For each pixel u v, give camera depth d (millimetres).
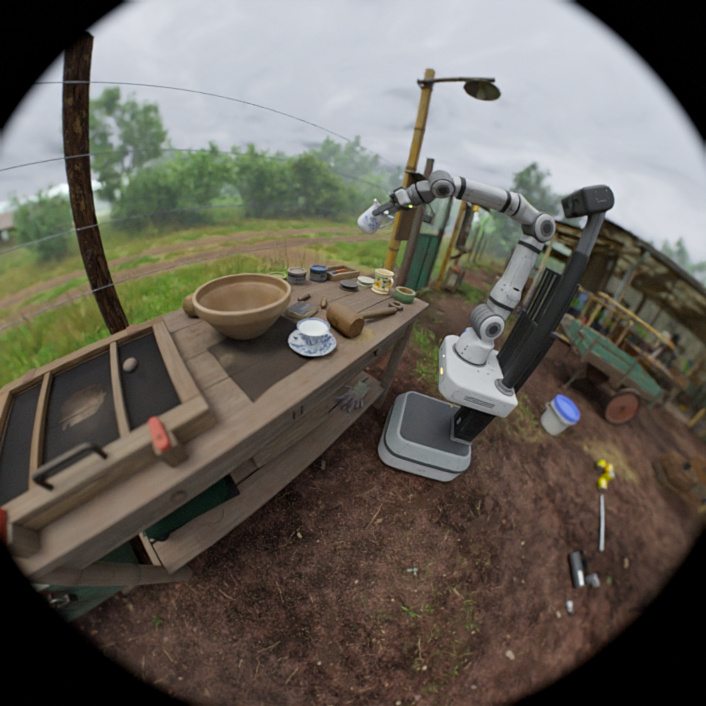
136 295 2047
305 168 9395
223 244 4831
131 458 203
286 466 800
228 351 515
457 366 725
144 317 1813
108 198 4035
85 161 243
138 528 211
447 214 2962
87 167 261
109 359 340
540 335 510
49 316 1190
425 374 1803
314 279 996
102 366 317
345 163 32700
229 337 560
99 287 464
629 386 1262
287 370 504
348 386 1213
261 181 8699
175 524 418
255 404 405
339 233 8443
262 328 537
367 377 1385
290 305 773
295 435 873
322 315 750
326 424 1021
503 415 640
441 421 1072
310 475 969
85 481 133
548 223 447
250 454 454
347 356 588
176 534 433
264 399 421
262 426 371
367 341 664
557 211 12378
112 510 148
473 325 736
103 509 141
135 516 170
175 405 317
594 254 3986
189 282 2517
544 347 598
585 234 335
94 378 284
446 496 937
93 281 439
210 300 560
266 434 472
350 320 616
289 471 784
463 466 890
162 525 383
